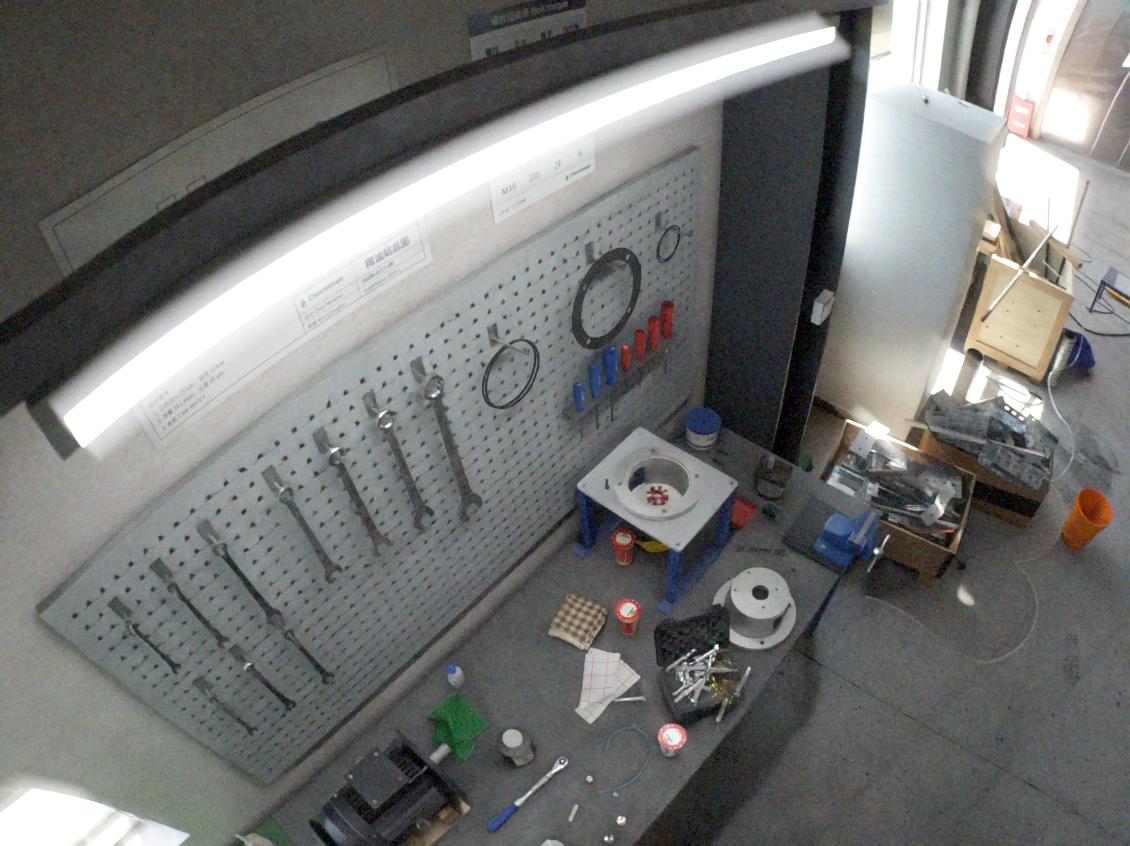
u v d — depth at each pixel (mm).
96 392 351
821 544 2007
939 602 2720
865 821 2070
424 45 923
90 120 578
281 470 1081
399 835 1329
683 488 1925
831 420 3558
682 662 1723
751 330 2114
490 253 1282
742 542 2064
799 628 1838
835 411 3558
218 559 1038
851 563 2925
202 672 1095
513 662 1830
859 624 2703
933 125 2218
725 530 1982
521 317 1408
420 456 1358
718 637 1717
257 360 974
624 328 1754
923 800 2079
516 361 1465
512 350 1436
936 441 2929
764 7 759
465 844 1452
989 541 2909
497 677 1799
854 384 3355
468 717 1710
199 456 956
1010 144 6763
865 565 2909
